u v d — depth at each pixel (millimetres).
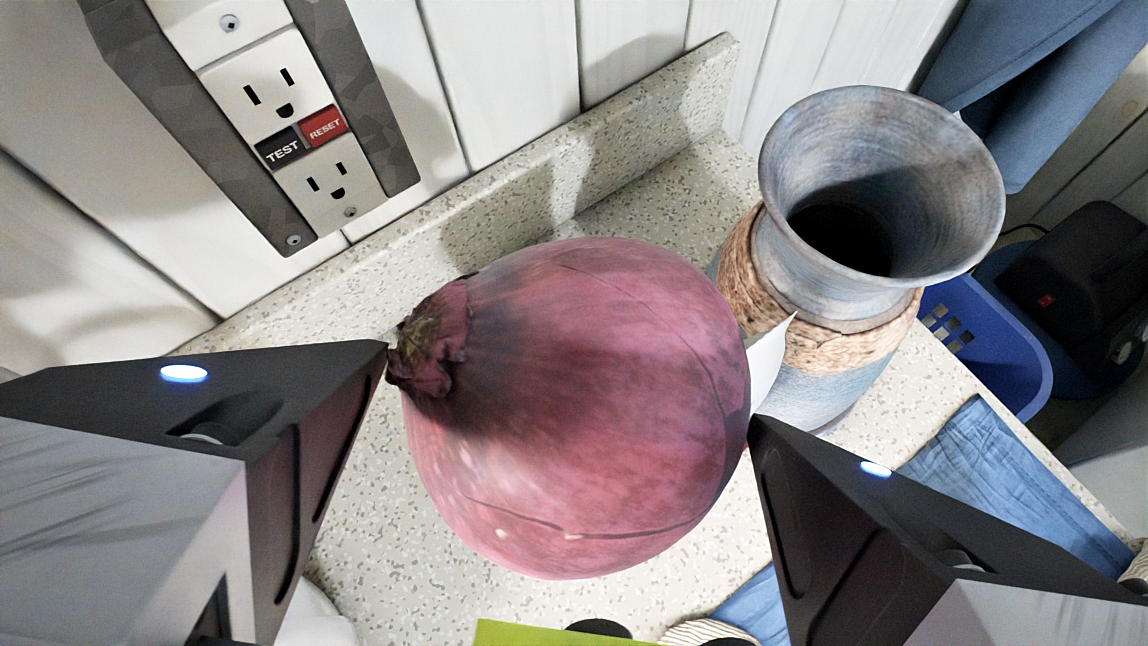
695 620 351
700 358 109
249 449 67
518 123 375
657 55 404
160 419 69
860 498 94
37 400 66
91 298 289
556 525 106
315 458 87
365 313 398
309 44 207
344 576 370
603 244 119
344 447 108
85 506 53
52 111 219
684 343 108
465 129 354
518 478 104
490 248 427
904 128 261
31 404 65
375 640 356
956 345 1387
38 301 273
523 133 385
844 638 89
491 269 119
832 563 94
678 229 455
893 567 82
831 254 369
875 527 86
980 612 66
